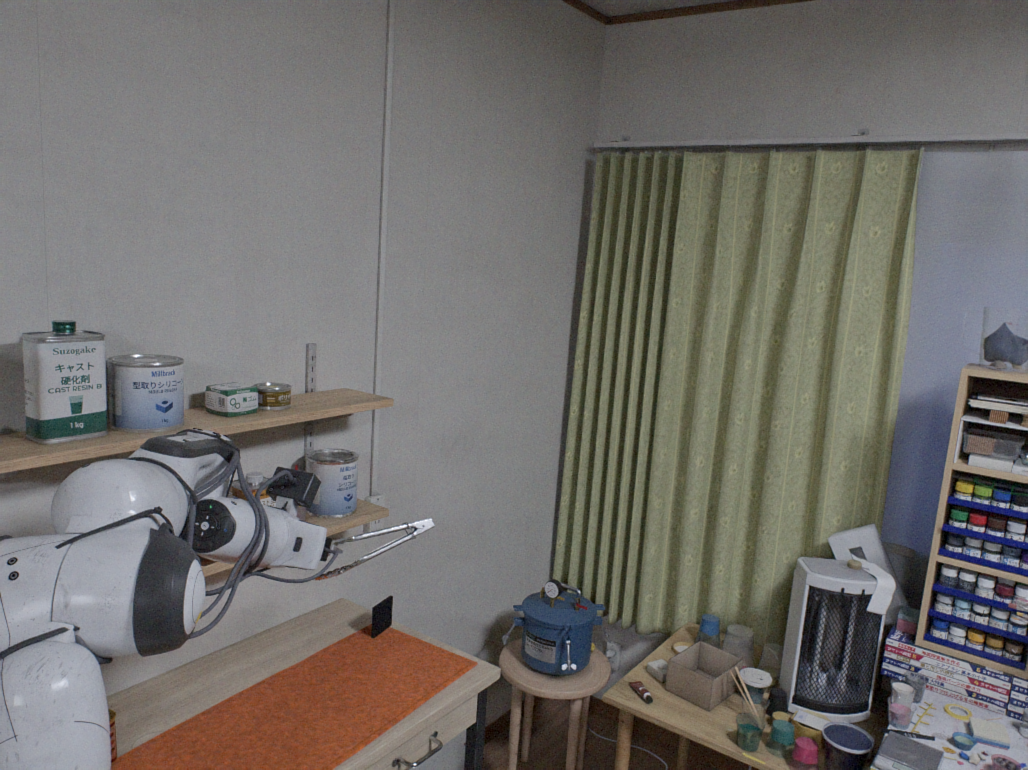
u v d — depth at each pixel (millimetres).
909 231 2007
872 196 2083
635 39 2495
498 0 2097
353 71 1737
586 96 2520
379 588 2076
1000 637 1758
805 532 2295
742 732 1843
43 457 1164
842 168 2121
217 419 1453
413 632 1812
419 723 1477
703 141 2315
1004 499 1708
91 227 1333
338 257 1785
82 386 1246
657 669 2085
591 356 2577
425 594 2242
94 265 1347
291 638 1747
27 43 1212
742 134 2330
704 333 2354
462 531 2340
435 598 2283
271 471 1725
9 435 1253
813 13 2182
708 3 2335
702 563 2492
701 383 2372
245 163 1553
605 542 2619
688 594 2475
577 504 2663
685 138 2433
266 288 1640
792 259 2235
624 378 2540
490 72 2117
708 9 2338
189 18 1415
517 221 2322
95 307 1359
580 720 2463
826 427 2180
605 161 2533
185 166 1453
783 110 2255
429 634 2287
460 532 2333
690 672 1974
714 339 2352
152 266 1431
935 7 2012
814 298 2202
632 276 2485
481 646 2522
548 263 2492
